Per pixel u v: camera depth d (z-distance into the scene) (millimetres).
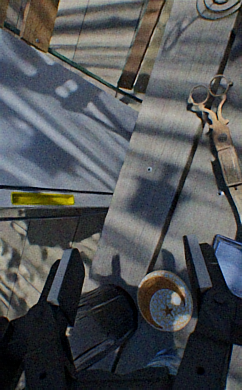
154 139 337
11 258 1777
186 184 309
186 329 302
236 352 270
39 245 1604
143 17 688
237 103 278
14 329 109
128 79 710
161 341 320
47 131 689
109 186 891
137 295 332
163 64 333
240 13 287
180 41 320
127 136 1057
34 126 654
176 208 316
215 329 86
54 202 683
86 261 1371
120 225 363
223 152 263
